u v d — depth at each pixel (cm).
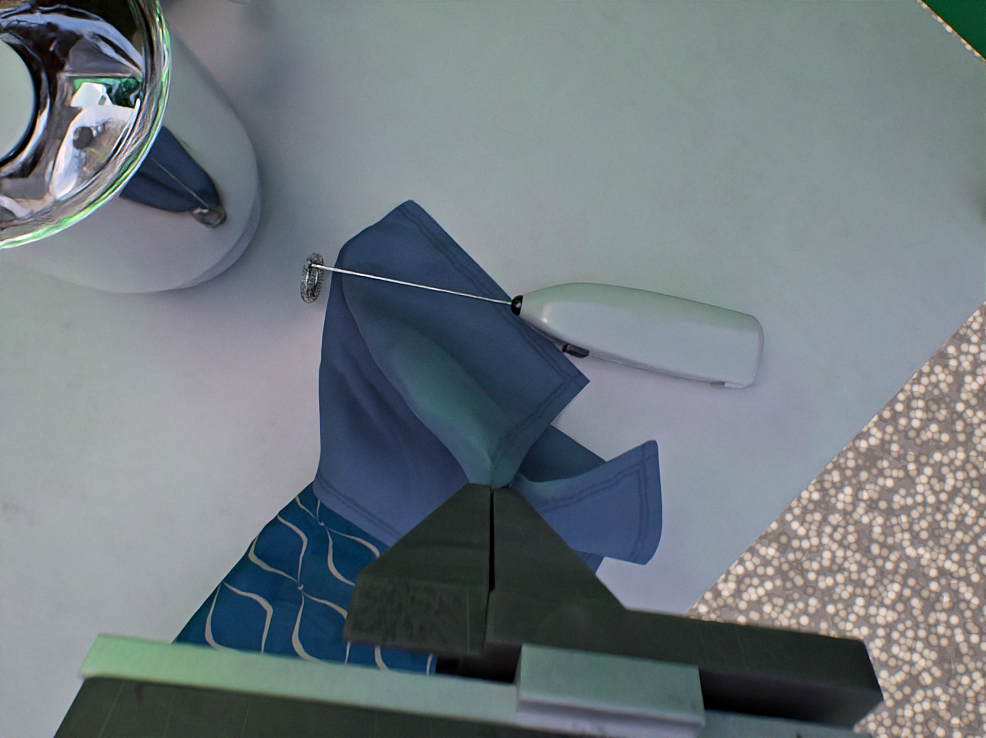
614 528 22.2
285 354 32.1
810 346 32.4
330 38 33.2
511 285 32.4
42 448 31.6
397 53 33.2
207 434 31.8
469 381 25.4
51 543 31.3
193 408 31.8
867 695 8.7
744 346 29.9
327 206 32.6
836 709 9.0
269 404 31.9
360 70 33.1
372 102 33.0
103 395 31.8
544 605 9.0
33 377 31.8
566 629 8.8
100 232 21.3
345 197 32.6
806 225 32.8
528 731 8.2
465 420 21.7
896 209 32.9
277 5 33.3
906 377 32.4
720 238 32.7
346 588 31.0
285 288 32.3
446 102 33.0
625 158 33.0
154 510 31.5
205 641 29.3
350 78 33.1
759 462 32.0
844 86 33.3
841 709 9.0
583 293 29.7
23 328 32.0
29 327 32.0
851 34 33.5
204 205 24.7
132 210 21.4
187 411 31.8
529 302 30.0
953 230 32.9
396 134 32.9
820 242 32.8
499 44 33.3
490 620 8.8
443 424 22.3
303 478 31.7
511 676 9.2
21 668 30.9
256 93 33.0
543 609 9.0
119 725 7.9
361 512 28.9
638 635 8.8
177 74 21.1
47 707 30.8
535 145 32.9
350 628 9.0
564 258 32.6
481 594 9.5
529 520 14.9
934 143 33.2
